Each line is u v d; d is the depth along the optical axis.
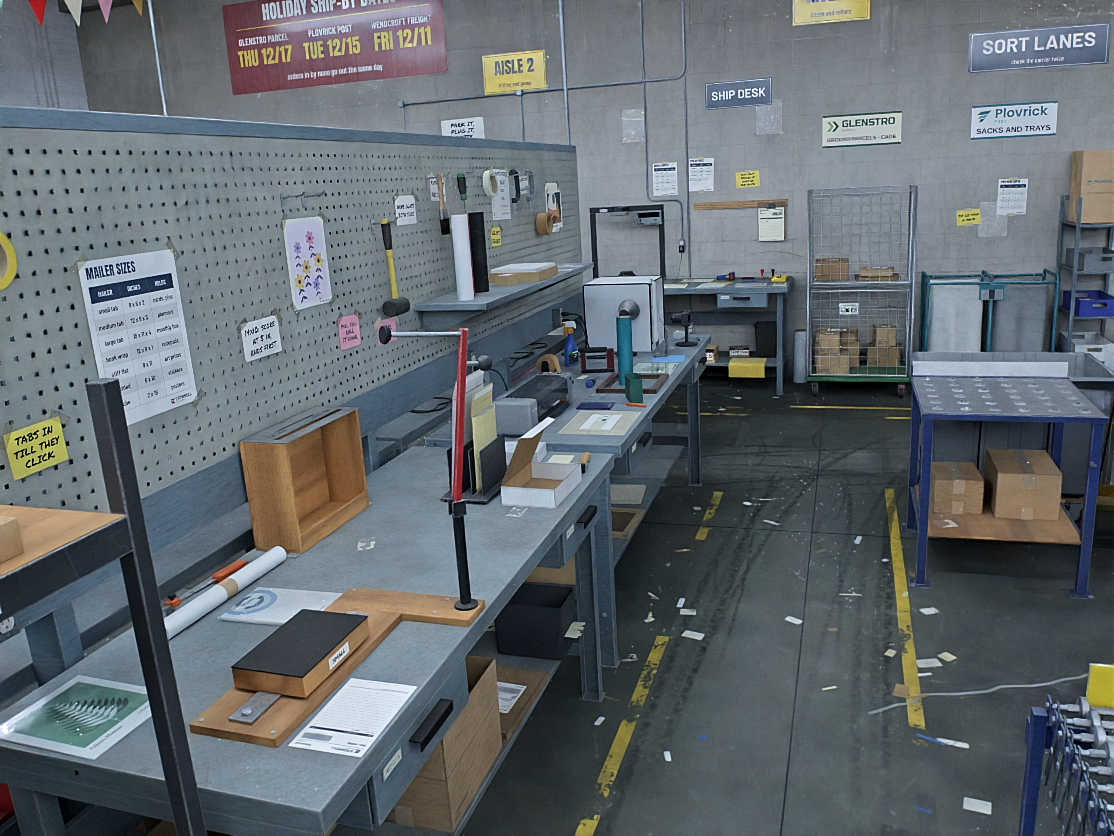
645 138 7.719
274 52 8.599
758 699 3.077
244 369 2.285
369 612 1.900
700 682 3.205
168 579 2.172
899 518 4.577
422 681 1.652
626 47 7.590
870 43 7.010
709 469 5.527
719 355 7.783
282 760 1.438
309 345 2.564
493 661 2.430
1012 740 2.760
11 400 1.633
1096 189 6.451
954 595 3.724
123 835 1.877
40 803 1.602
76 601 2.073
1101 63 6.559
